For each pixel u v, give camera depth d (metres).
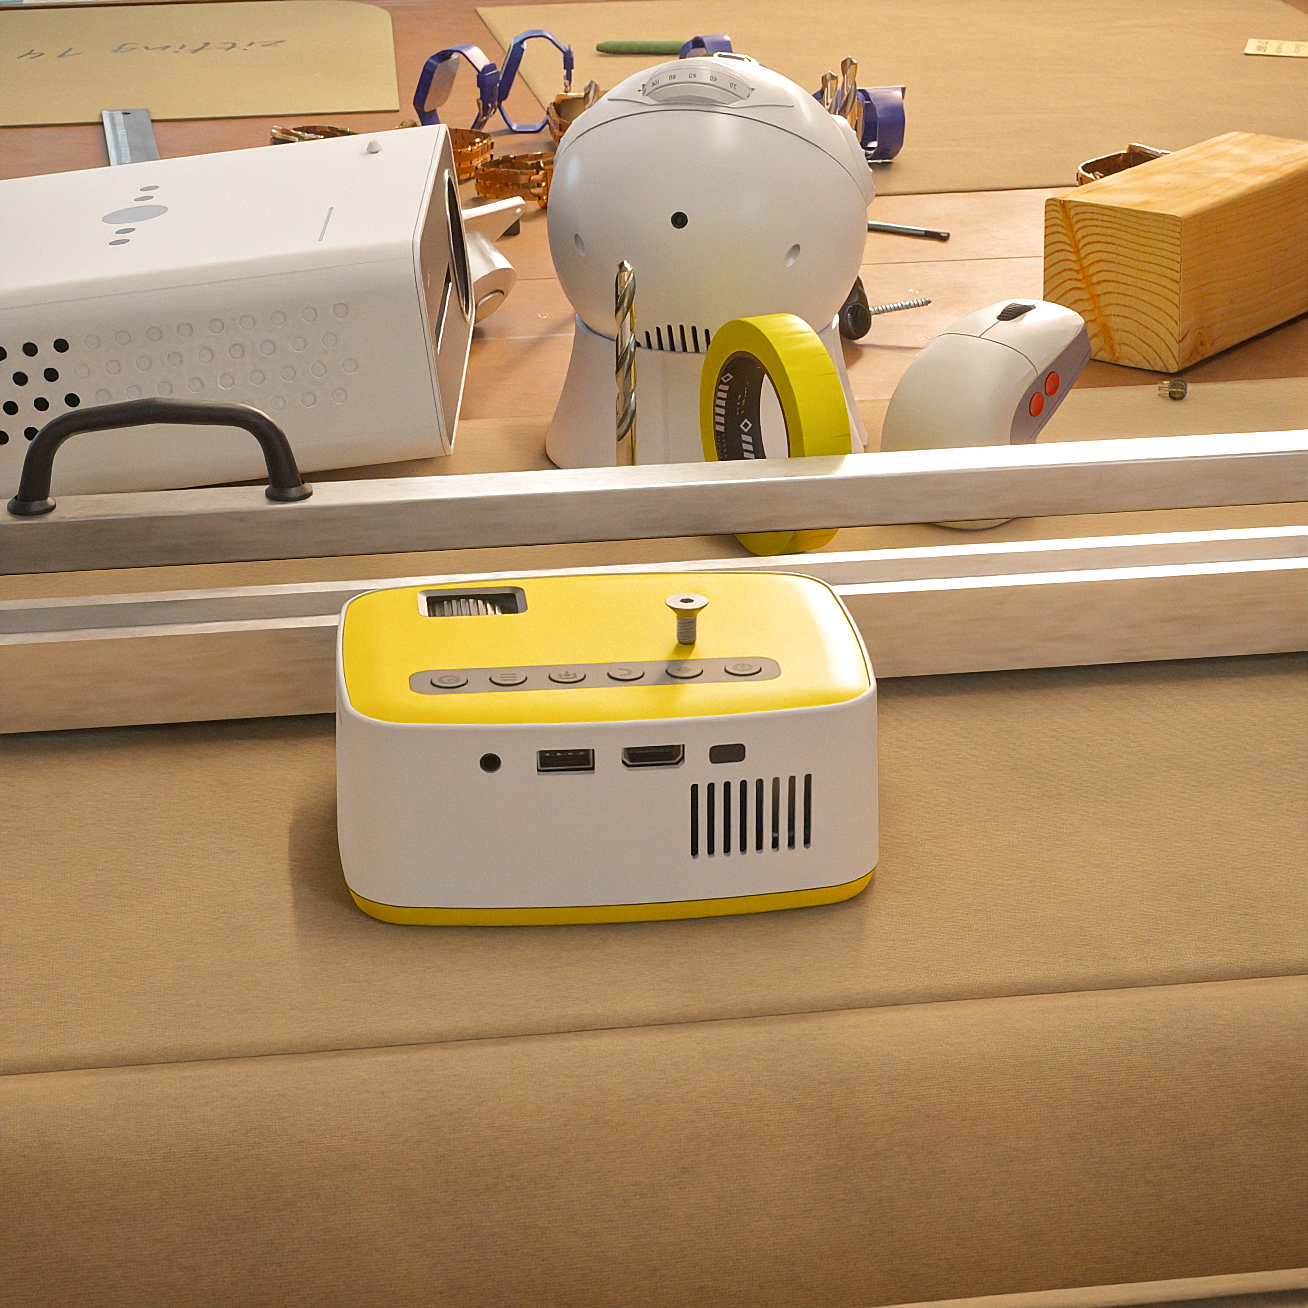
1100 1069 1.084
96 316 1.523
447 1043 1.101
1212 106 2.427
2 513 1.404
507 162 2.190
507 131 2.363
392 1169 1.048
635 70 2.551
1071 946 1.166
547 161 2.145
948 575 1.401
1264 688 1.386
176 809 1.276
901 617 1.362
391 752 1.153
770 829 1.173
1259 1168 1.099
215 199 1.651
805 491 1.448
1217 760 1.317
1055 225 1.821
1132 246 1.794
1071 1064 1.085
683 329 1.701
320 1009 1.124
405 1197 1.051
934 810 1.273
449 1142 1.051
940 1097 1.075
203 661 1.321
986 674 1.400
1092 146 2.309
